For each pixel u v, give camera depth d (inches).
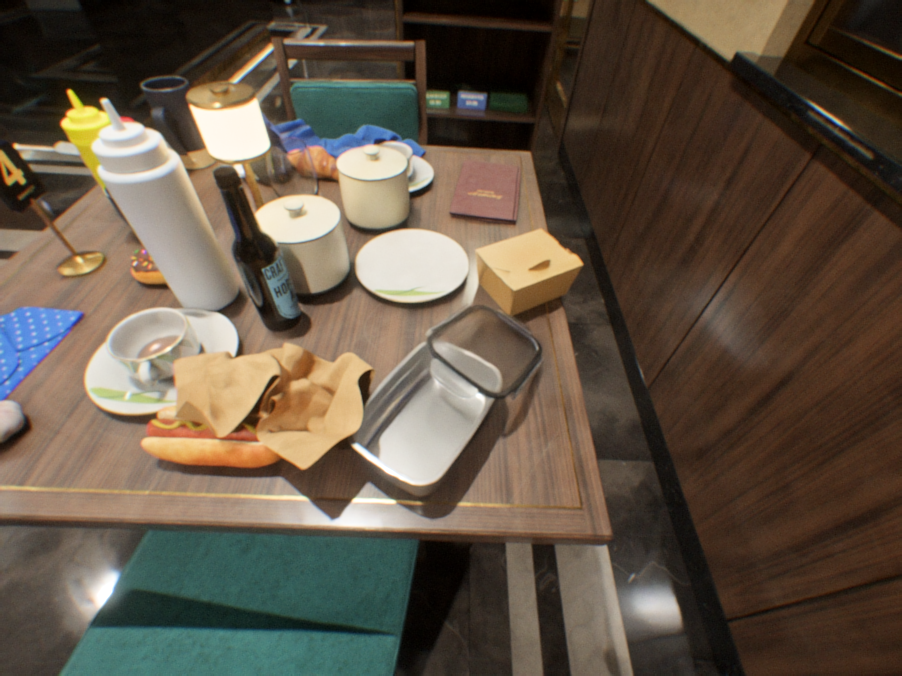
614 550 44.26
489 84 83.44
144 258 24.63
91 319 23.12
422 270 26.90
